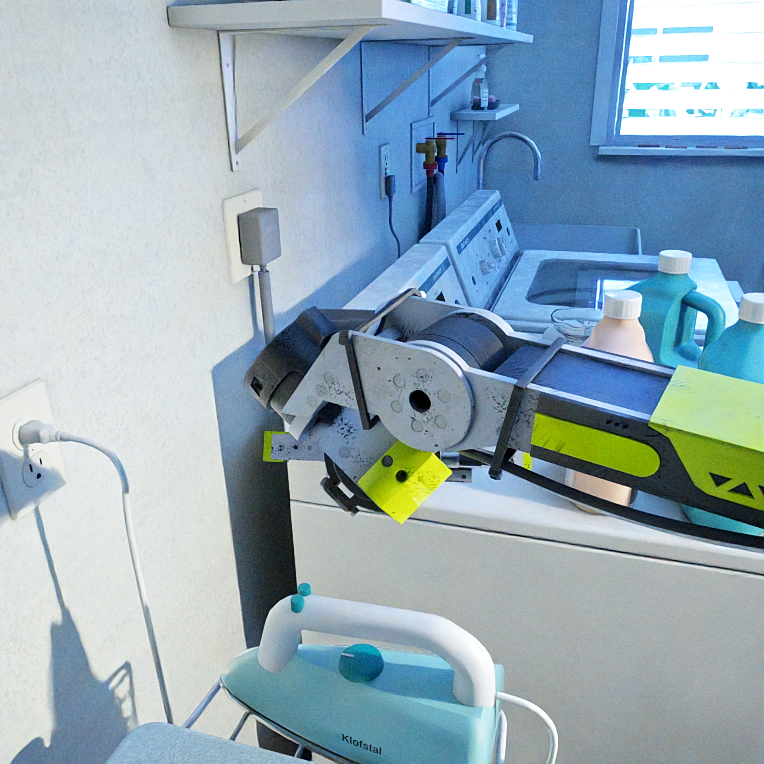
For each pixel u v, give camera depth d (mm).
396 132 1658
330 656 664
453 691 621
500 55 2600
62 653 734
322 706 642
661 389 330
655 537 856
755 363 788
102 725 812
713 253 2650
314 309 409
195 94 860
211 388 968
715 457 284
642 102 2538
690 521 882
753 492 282
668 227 2660
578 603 921
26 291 639
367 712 623
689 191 2592
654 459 298
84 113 685
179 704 973
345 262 1420
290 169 1134
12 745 680
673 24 2497
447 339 348
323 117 1240
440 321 376
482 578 950
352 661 648
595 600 911
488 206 1942
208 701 715
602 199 2690
